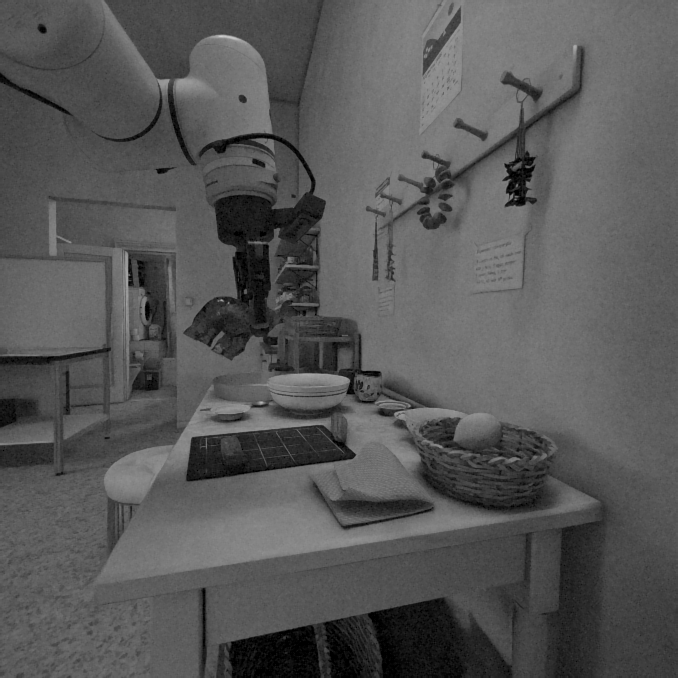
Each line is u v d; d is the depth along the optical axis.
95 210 4.382
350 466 0.552
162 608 0.392
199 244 3.389
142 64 0.366
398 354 1.201
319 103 2.549
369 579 0.468
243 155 0.428
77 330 3.037
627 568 0.476
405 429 0.838
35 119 3.013
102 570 0.352
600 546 0.513
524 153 0.603
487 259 0.754
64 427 2.651
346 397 1.194
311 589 0.448
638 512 0.463
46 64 0.289
